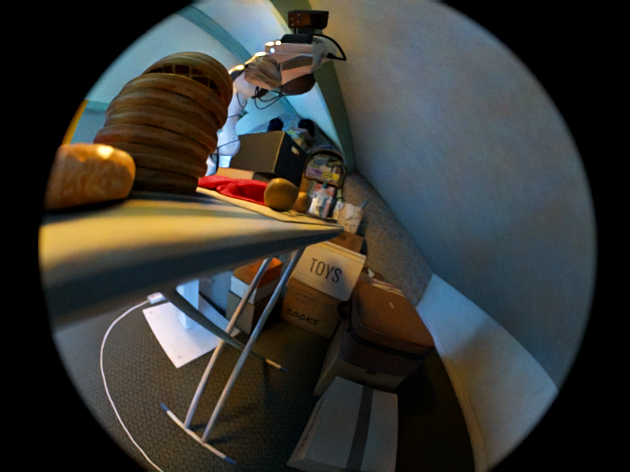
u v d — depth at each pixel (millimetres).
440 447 316
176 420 270
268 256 112
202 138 124
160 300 864
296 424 515
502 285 572
